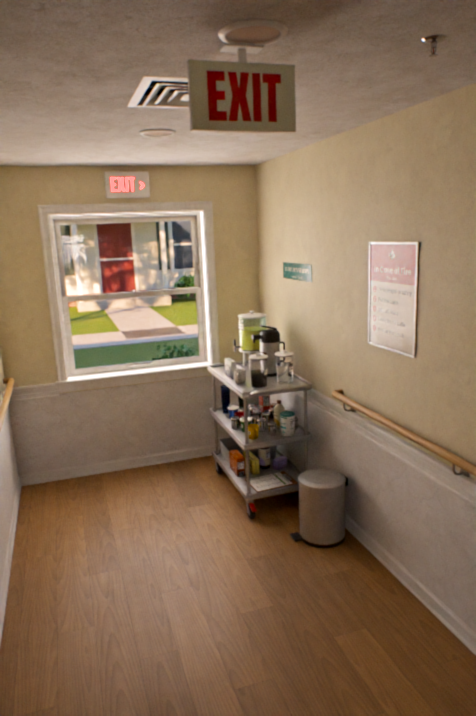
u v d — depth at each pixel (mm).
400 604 2866
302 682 2397
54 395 4382
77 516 3918
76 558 3401
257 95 1647
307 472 3501
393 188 2751
